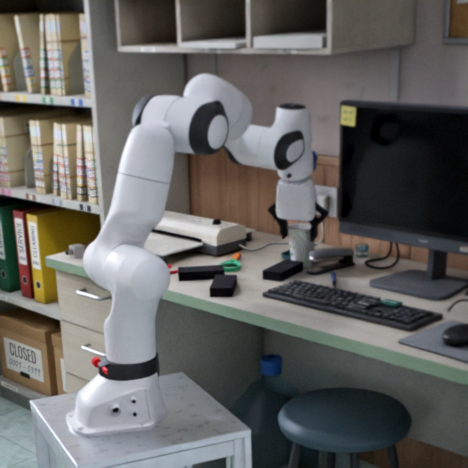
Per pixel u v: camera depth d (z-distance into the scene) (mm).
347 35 2341
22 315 3788
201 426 2168
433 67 2493
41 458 2378
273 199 3022
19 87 3313
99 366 2176
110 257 2081
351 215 2568
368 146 2466
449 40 2419
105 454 2065
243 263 2757
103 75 2947
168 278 2047
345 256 2654
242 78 2987
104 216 3082
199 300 2478
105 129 3001
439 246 2394
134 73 3019
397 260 2589
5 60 3294
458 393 2555
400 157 2405
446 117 2279
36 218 3423
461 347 2044
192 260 2817
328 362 2869
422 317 2203
